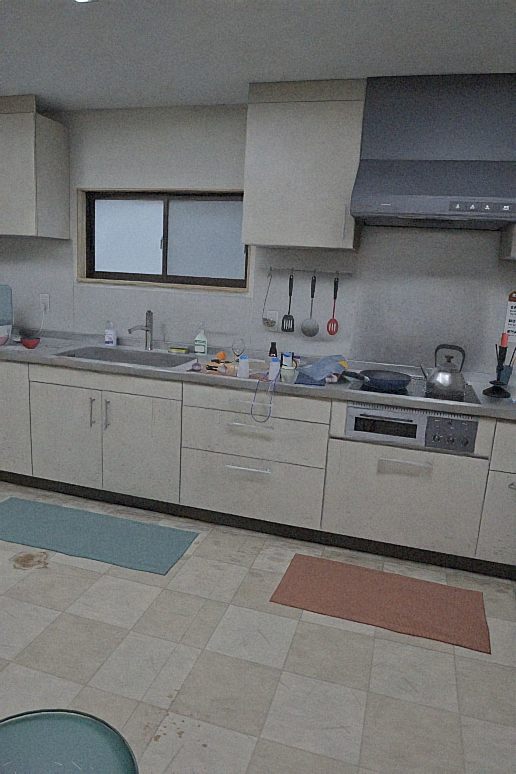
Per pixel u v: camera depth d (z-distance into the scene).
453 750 1.589
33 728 0.852
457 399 2.464
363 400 2.505
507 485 2.408
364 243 2.989
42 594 2.240
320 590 2.378
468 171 2.391
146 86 2.819
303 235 2.739
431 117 2.455
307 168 2.671
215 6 1.898
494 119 2.383
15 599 2.194
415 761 1.547
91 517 2.937
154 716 1.660
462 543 2.516
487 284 2.847
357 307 3.067
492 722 1.699
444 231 2.860
